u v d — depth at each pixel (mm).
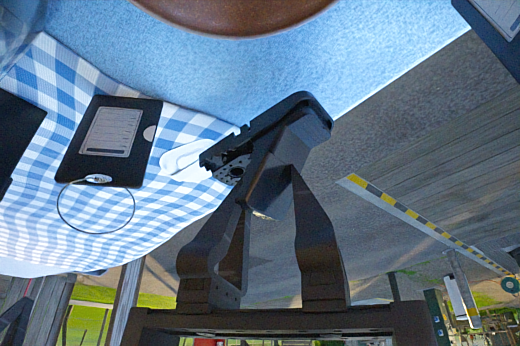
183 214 377
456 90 1324
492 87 1307
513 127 1551
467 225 2777
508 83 1286
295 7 147
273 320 121
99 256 539
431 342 98
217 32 151
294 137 182
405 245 3200
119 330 1635
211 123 241
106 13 161
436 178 1999
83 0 154
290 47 185
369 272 4168
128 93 210
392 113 1453
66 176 166
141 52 184
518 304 8962
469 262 3983
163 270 3835
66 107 220
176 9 145
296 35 178
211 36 151
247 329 122
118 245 487
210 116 234
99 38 174
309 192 161
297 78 206
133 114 205
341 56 191
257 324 122
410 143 1662
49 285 3774
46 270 633
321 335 125
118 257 540
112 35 173
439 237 3028
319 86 213
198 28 149
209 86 210
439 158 1795
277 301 6001
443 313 5201
